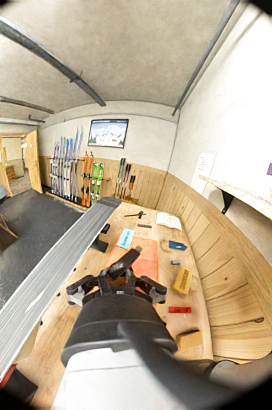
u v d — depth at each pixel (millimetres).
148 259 361
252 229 115
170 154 1438
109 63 328
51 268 123
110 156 1695
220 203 304
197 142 576
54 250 166
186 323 90
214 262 225
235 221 196
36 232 1021
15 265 424
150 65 329
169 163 1511
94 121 1412
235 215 202
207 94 290
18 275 361
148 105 1117
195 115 558
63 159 1820
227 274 138
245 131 128
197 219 474
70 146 1686
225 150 273
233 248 166
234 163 223
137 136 1432
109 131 1468
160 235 522
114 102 1183
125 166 1721
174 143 1335
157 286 83
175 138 1290
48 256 144
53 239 1067
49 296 70
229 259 163
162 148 1429
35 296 55
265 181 67
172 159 1371
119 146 1566
